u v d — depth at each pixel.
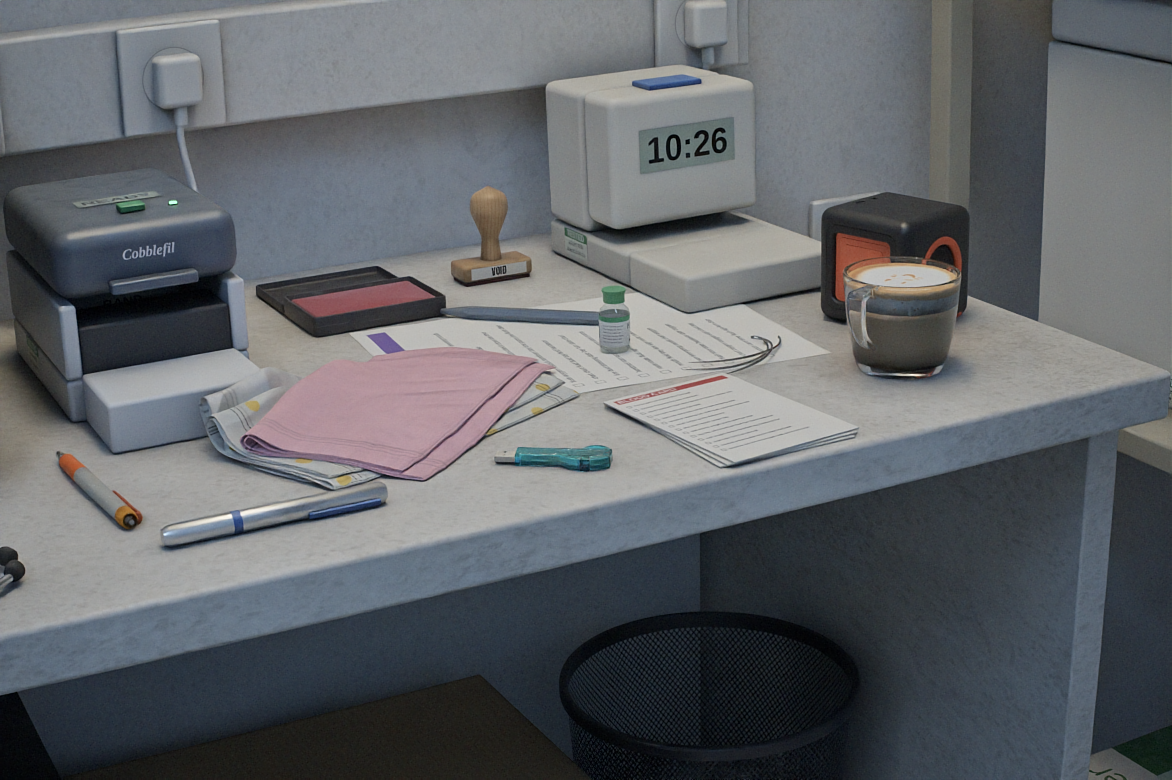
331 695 1.729
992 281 1.963
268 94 1.487
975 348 1.333
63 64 1.402
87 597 0.971
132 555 1.023
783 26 1.753
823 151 1.815
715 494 1.114
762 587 1.779
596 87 1.530
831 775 1.723
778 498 1.138
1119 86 1.640
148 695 1.641
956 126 1.769
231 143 1.536
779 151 1.791
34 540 1.046
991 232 1.944
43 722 1.600
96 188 1.326
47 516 1.080
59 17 1.439
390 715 1.618
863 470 1.163
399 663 1.754
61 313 1.209
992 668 1.472
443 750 1.557
